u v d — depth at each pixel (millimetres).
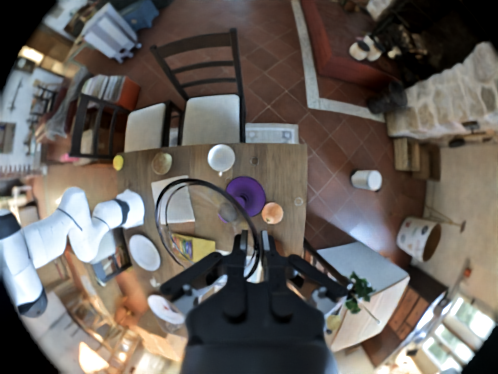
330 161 1374
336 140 1357
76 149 457
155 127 849
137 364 847
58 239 149
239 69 635
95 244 304
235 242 145
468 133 462
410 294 1047
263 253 132
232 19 1178
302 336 54
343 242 1457
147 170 592
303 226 633
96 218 355
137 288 1462
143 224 614
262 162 604
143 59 1187
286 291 81
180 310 67
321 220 1424
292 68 1277
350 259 1171
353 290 588
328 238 1445
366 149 1374
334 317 534
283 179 613
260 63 1264
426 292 854
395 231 1480
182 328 687
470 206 634
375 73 999
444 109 532
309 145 1355
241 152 598
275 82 1290
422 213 1484
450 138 763
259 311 71
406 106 912
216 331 55
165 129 883
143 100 1254
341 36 897
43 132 419
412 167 1315
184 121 865
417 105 837
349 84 1302
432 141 1081
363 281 570
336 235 1446
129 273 1437
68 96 582
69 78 1032
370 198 1422
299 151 604
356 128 1351
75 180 1288
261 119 1323
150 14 932
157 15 1076
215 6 1130
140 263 615
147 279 644
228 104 854
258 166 605
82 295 1512
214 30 1192
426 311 662
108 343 936
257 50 1246
